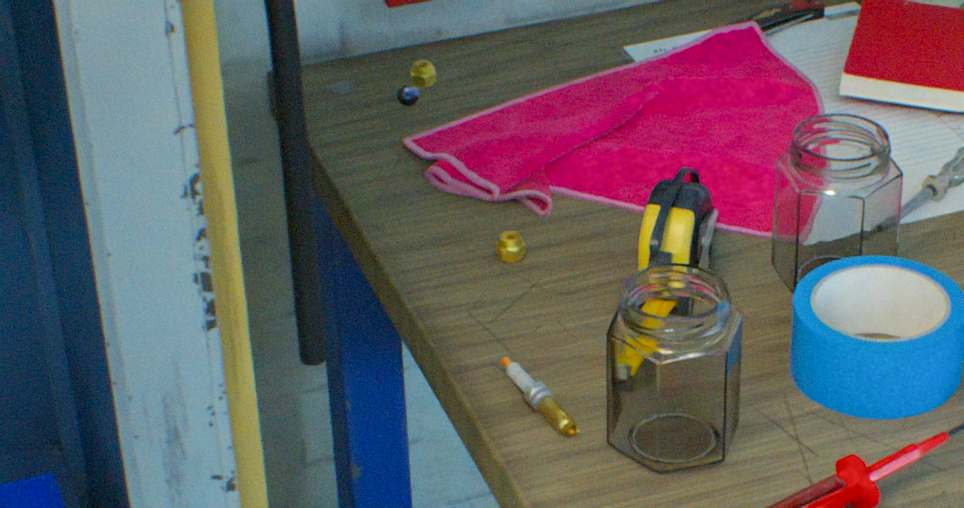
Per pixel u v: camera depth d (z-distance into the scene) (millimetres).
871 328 1493
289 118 1178
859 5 1851
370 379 1860
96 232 1114
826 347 1408
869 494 1337
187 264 1089
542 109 1711
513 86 1744
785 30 1817
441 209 1606
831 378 1417
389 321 1837
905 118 1711
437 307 1512
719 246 1574
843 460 1346
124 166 1050
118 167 1049
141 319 1095
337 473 1949
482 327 1495
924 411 1428
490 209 1607
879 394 1412
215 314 1109
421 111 1713
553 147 1633
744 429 1413
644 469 1381
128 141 1044
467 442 1443
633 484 1370
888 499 1362
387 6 1796
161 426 1131
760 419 1421
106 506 1658
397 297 1529
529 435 1406
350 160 1656
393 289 1534
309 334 1255
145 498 1150
